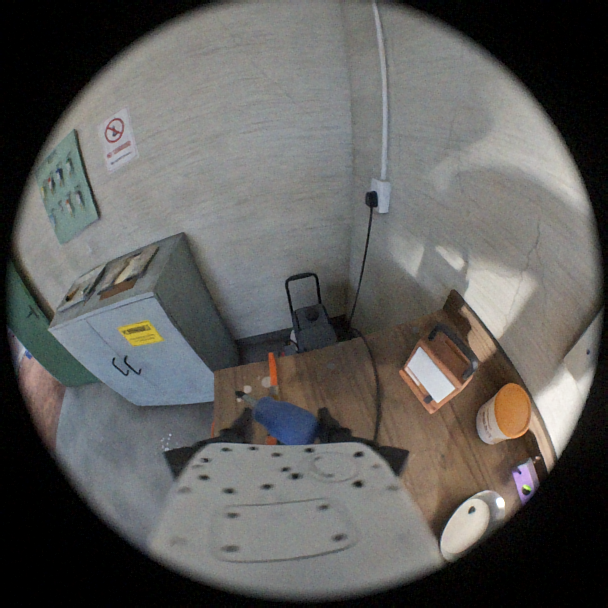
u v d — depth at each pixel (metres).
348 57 0.477
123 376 0.808
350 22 0.309
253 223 0.953
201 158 0.685
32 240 0.433
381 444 0.292
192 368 0.864
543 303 0.196
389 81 0.385
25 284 0.519
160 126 0.524
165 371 0.841
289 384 0.401
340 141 0.770
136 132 0.492
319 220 1.024
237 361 1.406
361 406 0.352
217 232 0.932
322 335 0.915
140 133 0.504
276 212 0.945
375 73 0.415
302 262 1.173
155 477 0.752
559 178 0.100
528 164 0.155
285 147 0.749
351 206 1.006
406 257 0.663
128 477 0.683
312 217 1.005
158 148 0.585
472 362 0.219
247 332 1.453
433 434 0.282
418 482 0.223
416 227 0.566
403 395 0.354
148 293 0.547
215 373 0.426
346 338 1.526
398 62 0.301
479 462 0.207
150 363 0.779
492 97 0.145
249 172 0.788
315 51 0.454
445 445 0.259
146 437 0.958
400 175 0.558
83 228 0.631
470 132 0.250
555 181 0.111
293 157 0.787
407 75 0.310
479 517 0.115
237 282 1.155
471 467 0.207
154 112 0.469
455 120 0.269
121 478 0.654
